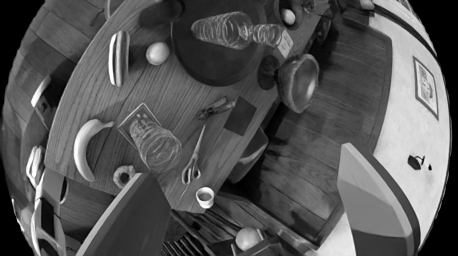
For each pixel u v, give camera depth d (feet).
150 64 1.476
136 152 1.706
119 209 0.168
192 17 1.496
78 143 1.171
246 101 2.391
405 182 2.348
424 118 2.226
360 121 3.397
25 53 1.048
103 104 1.328
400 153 2.658
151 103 1.631
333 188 3.309
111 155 1.535
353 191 0.176
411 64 2.652
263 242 1.231
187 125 1.981
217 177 2.611
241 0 1.709
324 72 4.266
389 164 2.793
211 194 2.479
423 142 2.165
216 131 2.275
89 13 2.225
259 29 1.671
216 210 4.734
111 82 1.232
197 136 2.122
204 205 2.394
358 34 3.918
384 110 3.048
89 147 1.354
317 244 2.998
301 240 3.048
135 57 1.360
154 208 0.220
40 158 1.225
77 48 2.443
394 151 2.786
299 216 3.484
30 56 1.342
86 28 2.374
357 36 3.928
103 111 1.350
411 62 2.647
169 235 3.899
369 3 3.146
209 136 2.235
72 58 2.455
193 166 2.210
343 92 3.826
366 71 3.571
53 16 1.395
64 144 1.157
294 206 3.627
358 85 3.633
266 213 3.577
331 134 3.717
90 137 1.254
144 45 1.364
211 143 2.297
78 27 2.210
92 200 3.819
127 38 1.144
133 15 1.167
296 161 3.965
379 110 3.133
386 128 3.061
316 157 3.746
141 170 1.811
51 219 1.093
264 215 3.579
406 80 2.811
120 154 1.597
